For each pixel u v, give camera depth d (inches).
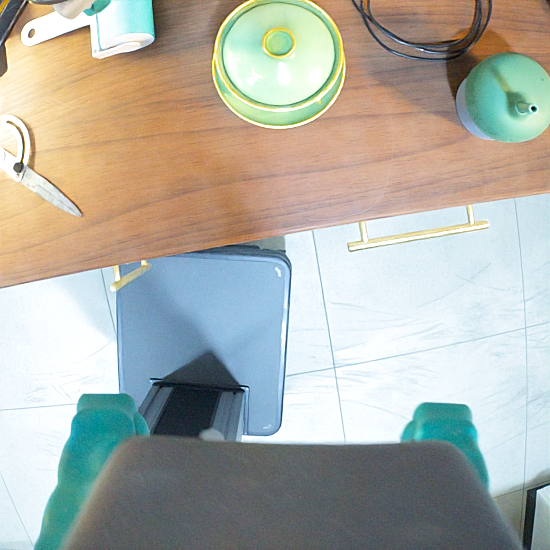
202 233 19.04
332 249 54.74
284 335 46.17
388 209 18.87
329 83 15.49
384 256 54.84
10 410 58.15
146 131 18.42
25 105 18.20
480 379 57.15
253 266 45.15
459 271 55.07
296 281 55.30
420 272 55.11
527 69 14.62
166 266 45.18
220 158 18.60
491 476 59.41
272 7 14.98
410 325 56.06
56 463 59.29
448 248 54.67
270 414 47.40
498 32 17.66
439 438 4.23
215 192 18.80
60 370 57.14
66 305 55.85
